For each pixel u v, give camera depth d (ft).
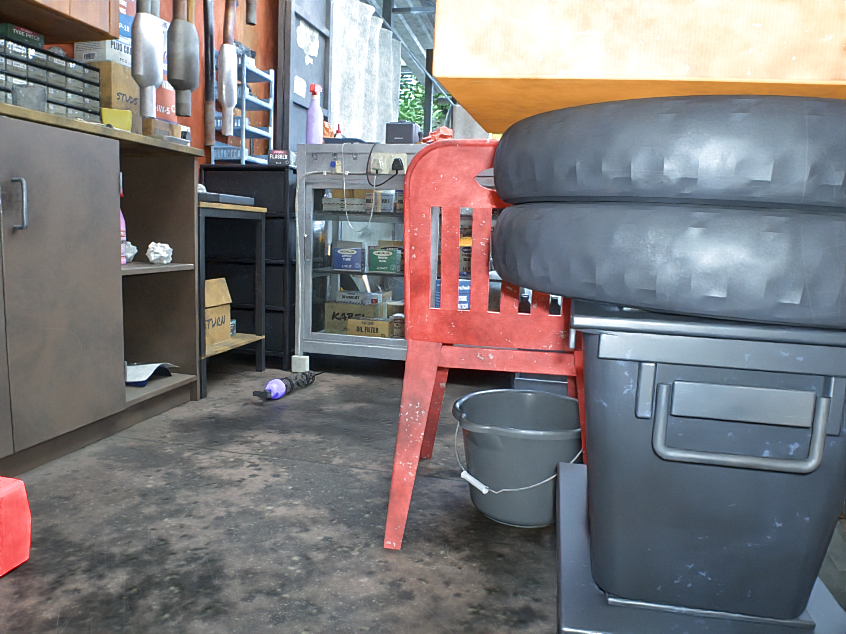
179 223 6.918
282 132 10.685
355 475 5.178
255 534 4.096
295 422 6.535
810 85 1.349
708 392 1.602
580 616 1.846
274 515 4.385
